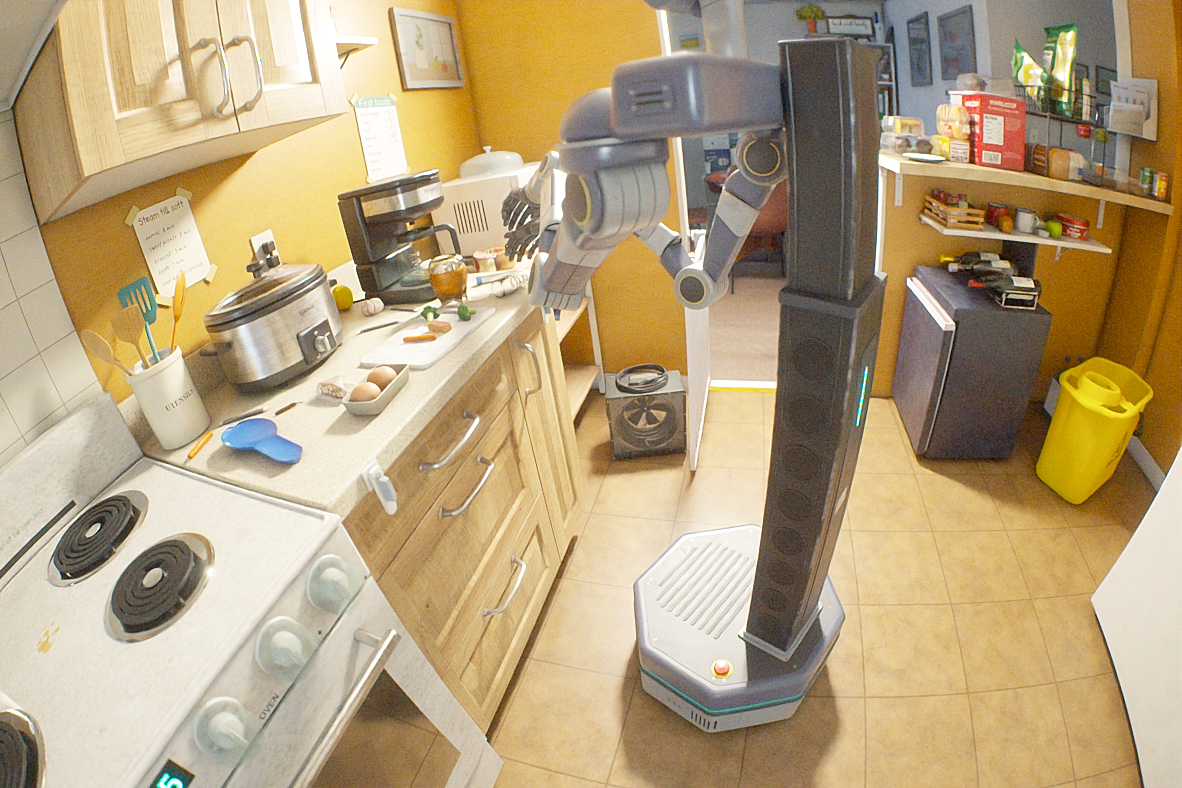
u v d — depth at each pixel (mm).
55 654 331
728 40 530
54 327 577
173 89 518
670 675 965
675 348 2298
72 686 299
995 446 1510
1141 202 959
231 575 461
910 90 3214
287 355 862
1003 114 1154
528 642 1328
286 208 1124
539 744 1045
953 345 1408
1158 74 746
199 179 861
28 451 499
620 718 1085
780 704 909
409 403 750
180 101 535
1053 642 880
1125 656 656
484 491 1007
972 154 1328
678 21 4091
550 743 1045
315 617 495
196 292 898
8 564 430
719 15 523
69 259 597
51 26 290
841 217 512
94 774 221
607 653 1264
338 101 862
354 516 645
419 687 677
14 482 464
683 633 1029
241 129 658
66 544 495
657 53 1647
